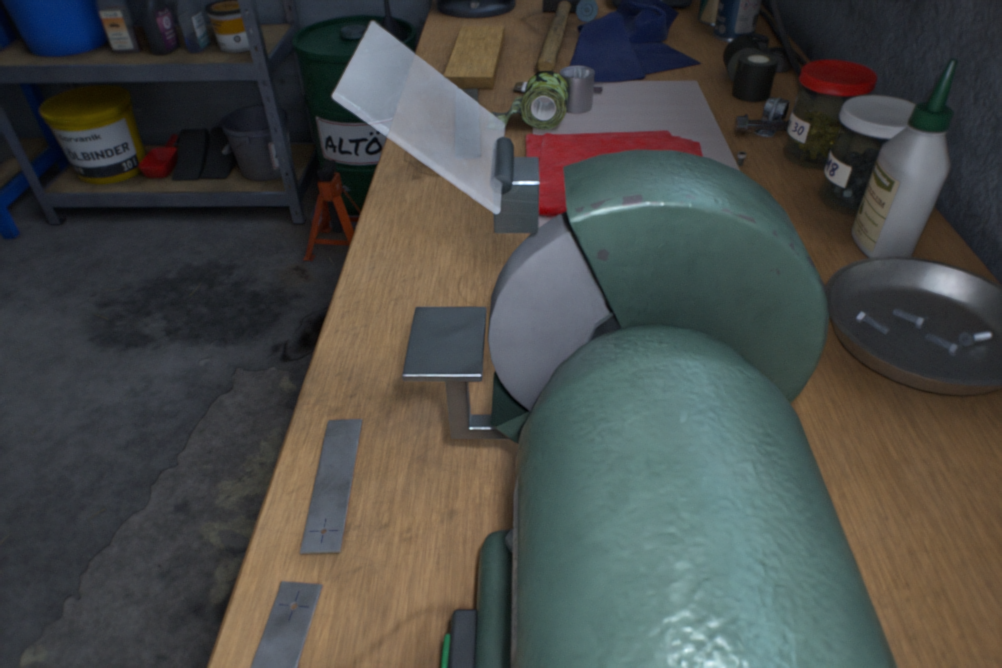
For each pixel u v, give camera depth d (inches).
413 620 15.66
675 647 7.10
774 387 10.54
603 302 13.37
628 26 44.39
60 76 82.76
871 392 20.64
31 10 80.52
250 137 90.06
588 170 12.37
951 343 21.12
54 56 84.47
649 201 11.34
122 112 92.00
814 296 12.45
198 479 63.02
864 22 35.54
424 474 18.73
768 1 49.58
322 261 88.52
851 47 36.95
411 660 14.99
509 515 17.69
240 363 74.47
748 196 12.00
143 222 96.63
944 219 27.63
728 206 11.42
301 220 94.86
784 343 13.19
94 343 77.47
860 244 26.02
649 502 8.44
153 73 82.20
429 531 17.39
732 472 8.66
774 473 8.85
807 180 30.21
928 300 23.26
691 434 9.08
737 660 6.93
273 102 84.03
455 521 17.59
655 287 12.42
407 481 18.56
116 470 63.94
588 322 13.71
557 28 43.67
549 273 12.96
